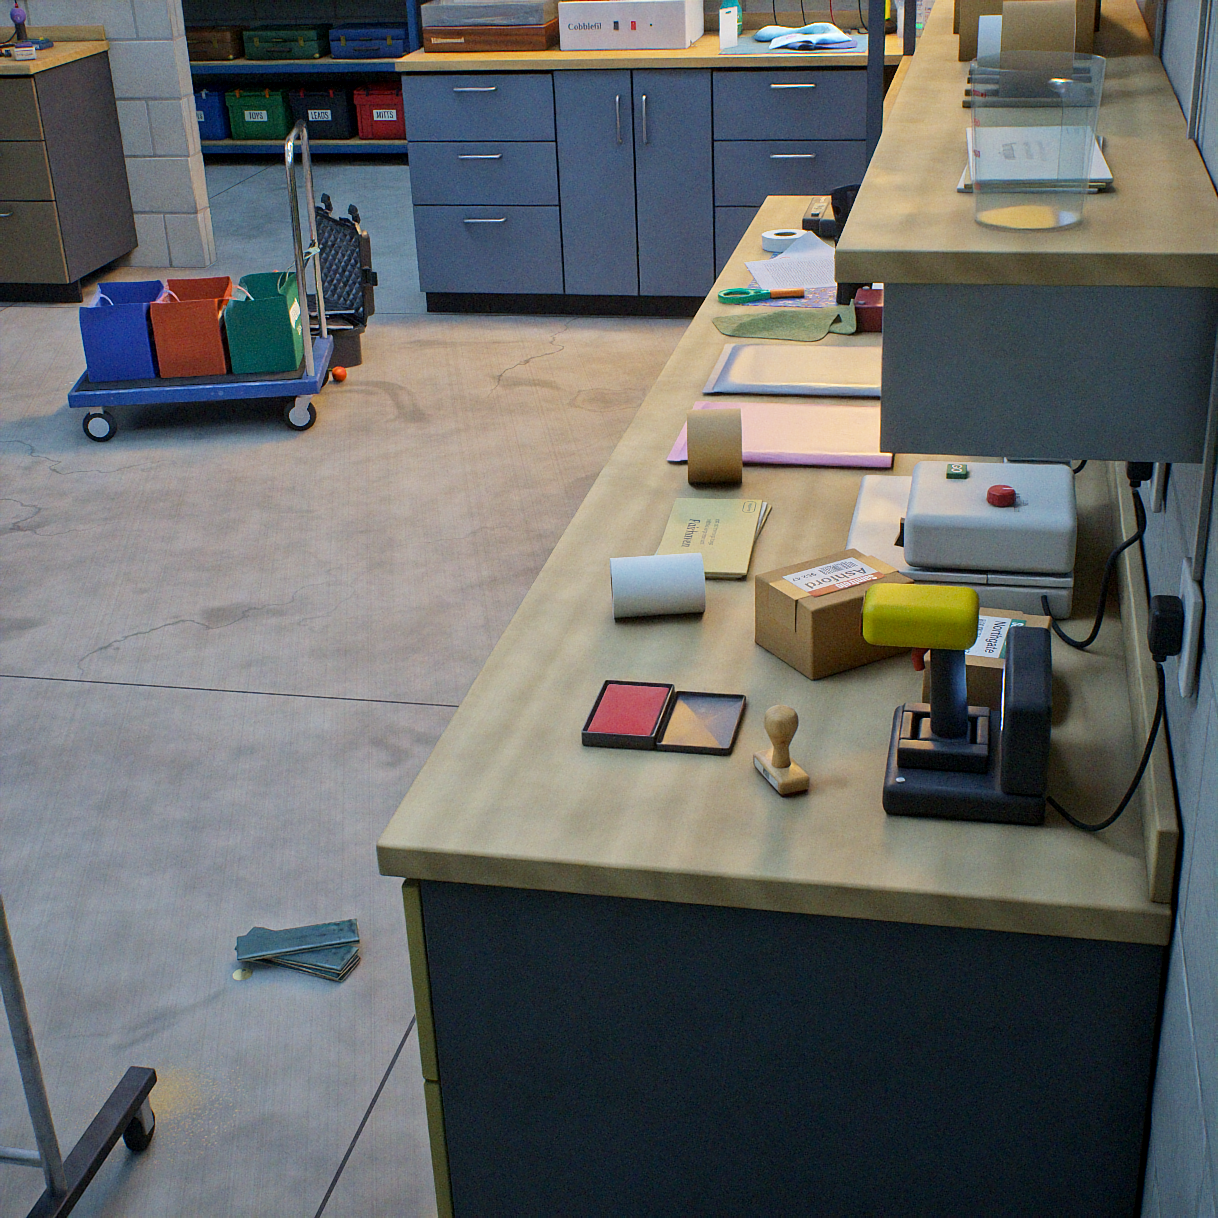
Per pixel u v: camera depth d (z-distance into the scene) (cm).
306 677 384.5
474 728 173.9
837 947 151.0
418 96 606.9
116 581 436.4
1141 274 123.6
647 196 604.6
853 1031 154.5
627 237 612.3
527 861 153.0
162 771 350.1
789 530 215.7
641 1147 165.5
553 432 521.9
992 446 139.5
